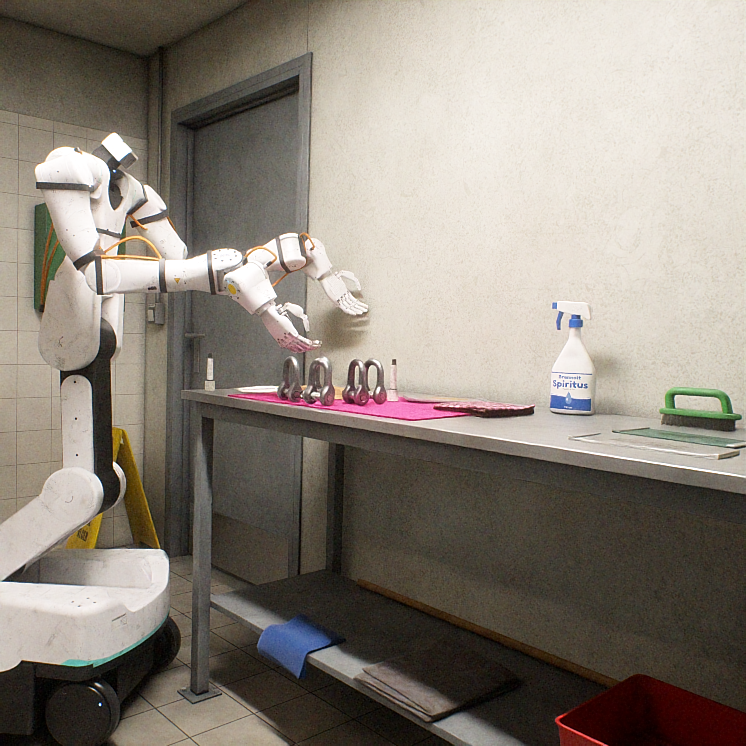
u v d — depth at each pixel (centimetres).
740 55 159.4
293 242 234.8
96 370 206.0
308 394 177.5
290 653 188.8
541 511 198.2
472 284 215.1
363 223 250.0
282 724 205.7
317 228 268.5
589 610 187.8
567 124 191.1
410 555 235.0
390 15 239.3
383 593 227.5
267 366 305.4
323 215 265.8
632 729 150.2
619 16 180.1
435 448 147.1
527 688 170.9
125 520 371.0
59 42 338.5
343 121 257.1
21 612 188.9
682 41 168.7
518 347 203.3
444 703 159.0
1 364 328.9
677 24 169.5
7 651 188.3
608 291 183.0
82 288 199.2
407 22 233.6
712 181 164.0
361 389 179.2
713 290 164.1
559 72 192.7
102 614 188.9
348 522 257.3
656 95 173.4
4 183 325.8
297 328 276.0
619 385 181.1
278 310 188.1
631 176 178.2
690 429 154.1
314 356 270.6
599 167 184.5
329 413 166.9
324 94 264.7
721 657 163.6
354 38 252.4
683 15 168.5
